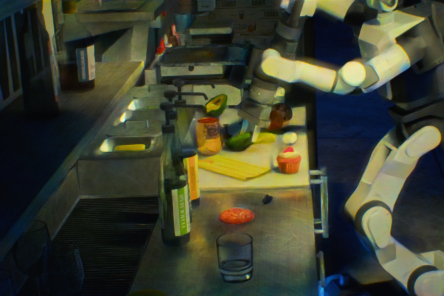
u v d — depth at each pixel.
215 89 3.498
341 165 5.626
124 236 2.309
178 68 3.509
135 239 2.280
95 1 2.679
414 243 4.406
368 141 6.090
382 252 3.245
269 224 2.343
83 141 1.767
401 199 4.993
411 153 3.157
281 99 3.540
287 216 2.391
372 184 3.199
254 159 2.843
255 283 2.011
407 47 2.854
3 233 1.298
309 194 2.545
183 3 5.036
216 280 2.036
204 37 4.369
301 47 4.675
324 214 3.030
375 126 6.434
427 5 3.153
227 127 3.220
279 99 3.536
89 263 2.152
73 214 2.483
